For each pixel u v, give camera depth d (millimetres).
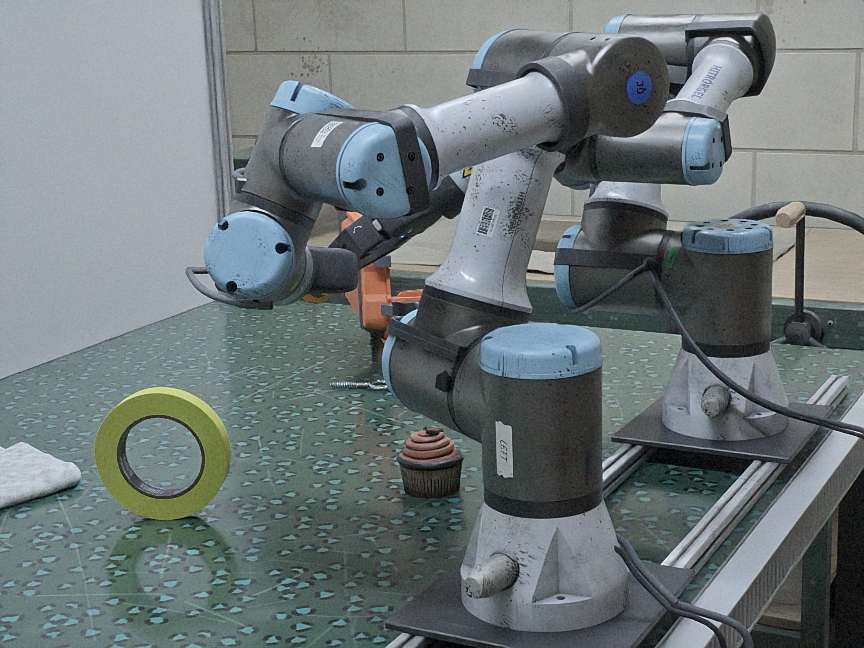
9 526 1386
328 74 3436
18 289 1897
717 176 1382
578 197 3226
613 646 1047
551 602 1069
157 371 1893
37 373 1904
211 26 2197
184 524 1374
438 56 3298
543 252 2764
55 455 1582
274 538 1333
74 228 1981
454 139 1017
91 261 2016
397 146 971
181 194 2179
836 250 2715
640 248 1499
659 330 2451
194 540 1335
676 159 1363
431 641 1102
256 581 1242
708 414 1437
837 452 1514
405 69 3342
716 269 1451
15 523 1392
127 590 1234
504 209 1157
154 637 1146
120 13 2027
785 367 1811
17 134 1873
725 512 1302
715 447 1452
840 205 2976
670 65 1540
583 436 1065
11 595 1233
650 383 1764
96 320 2035
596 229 1525
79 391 1816
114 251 2057
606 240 1516
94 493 1463
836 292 2392
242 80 3544
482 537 1098
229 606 1196
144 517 1395
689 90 1437
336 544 1314
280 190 1069
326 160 991
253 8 3487
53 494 1465
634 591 1134
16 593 1237
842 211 2218
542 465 1061
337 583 1232
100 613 1192
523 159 1154
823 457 1500
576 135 1066
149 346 2018
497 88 1050
